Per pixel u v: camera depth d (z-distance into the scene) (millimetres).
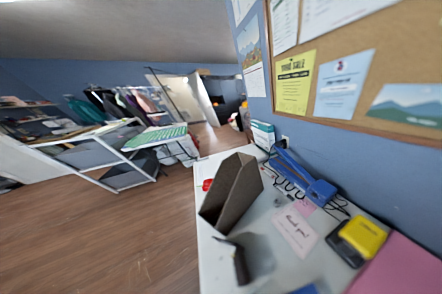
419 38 203
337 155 468
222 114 3938
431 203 295
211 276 314
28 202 1391
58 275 768
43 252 897
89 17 1243
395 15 212
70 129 2183
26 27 1318
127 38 1716
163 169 1829
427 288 265
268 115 787
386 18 221
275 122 752
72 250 895
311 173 674
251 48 610
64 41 1662
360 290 269
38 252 899
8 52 1847
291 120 609
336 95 358
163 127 1881
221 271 322
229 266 330
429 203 299
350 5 250
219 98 4046
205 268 330
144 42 1874
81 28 1411
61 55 2106
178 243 886
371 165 376
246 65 725
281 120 685
